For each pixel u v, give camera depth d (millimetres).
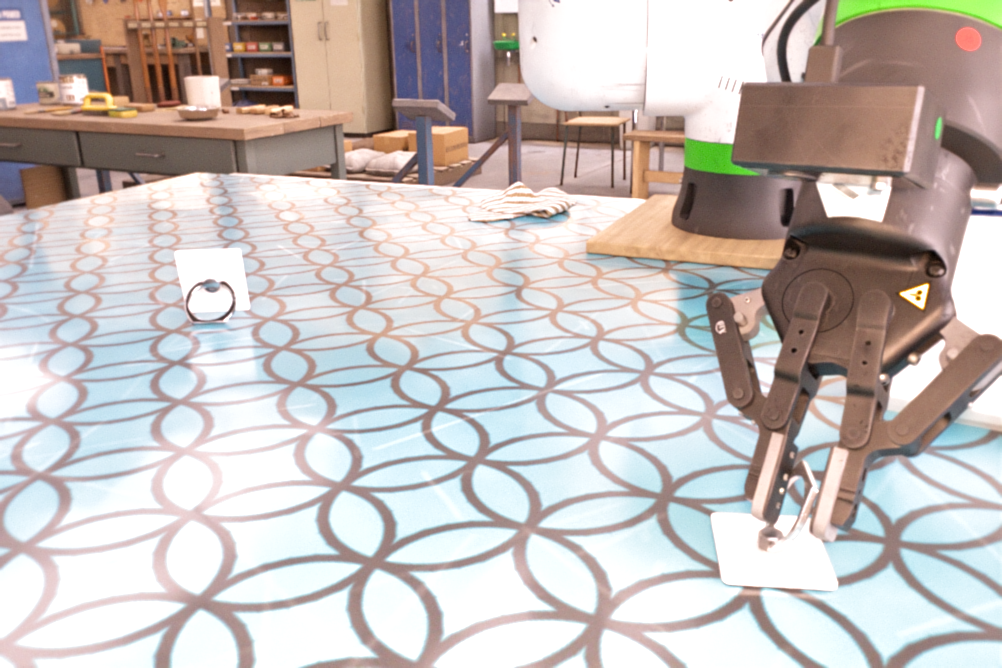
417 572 394
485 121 8753
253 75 9726
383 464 491
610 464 486
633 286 806
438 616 365
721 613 363
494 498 454
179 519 440
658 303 757
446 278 842
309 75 9205
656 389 583
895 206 378
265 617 366
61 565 404
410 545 415
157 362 645
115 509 450
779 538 396
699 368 616
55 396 589
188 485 472
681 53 865
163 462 498
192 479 478
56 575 397
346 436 525
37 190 4111
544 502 449
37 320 743
